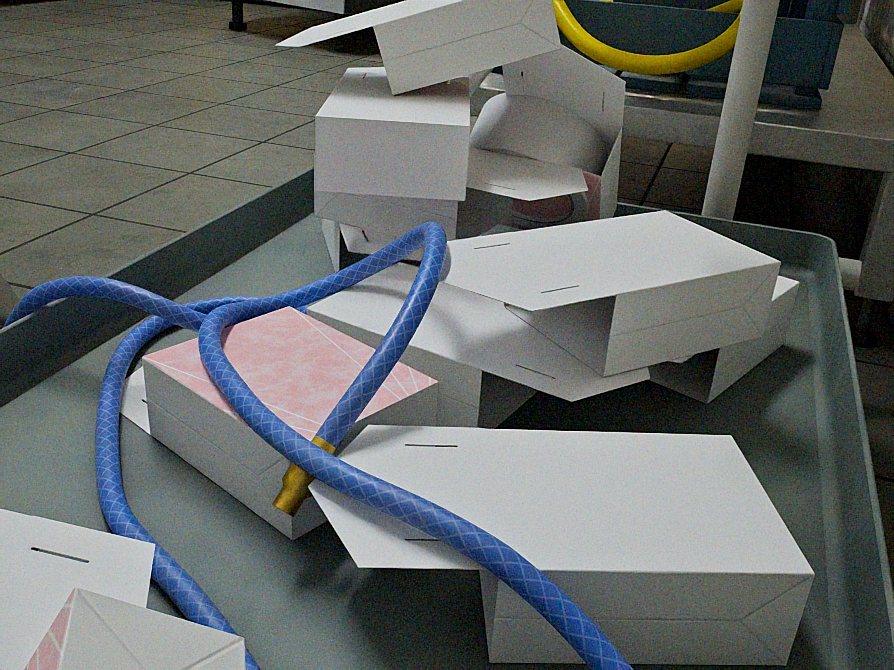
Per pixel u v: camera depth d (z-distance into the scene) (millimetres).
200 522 361
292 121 1522
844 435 424
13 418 421
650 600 293
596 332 445
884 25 1395
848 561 354
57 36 2165
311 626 313
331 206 570
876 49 1429
